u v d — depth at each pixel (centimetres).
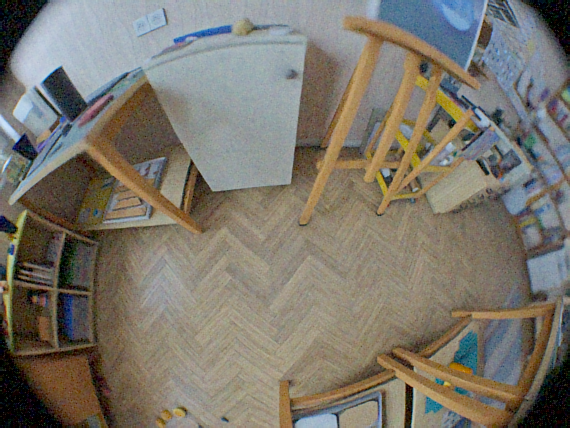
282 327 65.2
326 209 94.8
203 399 40.4
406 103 35.2
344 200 98.3
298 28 44.7
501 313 27.9
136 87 27.1
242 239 84.1
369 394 34.1
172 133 84.6
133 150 84.4
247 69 34.5
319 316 68.4
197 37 33.3
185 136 50.8
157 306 62.0
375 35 19.1
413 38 15.8
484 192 64.9
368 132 102.8
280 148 66.7
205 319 63.4
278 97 44.7
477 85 19.6
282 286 74.5
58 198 45.1
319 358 57.9
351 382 50.2
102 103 18.8
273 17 39.1
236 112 47.2
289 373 53.6
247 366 54.1
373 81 70.2
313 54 57.2
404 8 12.4
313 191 67.7
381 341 60.8
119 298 58.4
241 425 34.4
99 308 50.7
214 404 39.9
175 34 34.8
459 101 34.1
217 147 59.9
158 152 85.2
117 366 35.4
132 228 80.3
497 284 67.2
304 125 100.5
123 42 25.4
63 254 43.6
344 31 45.3
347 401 33.7
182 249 78.6
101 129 19.2
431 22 13.0
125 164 30.9
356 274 78.3
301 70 36.8
